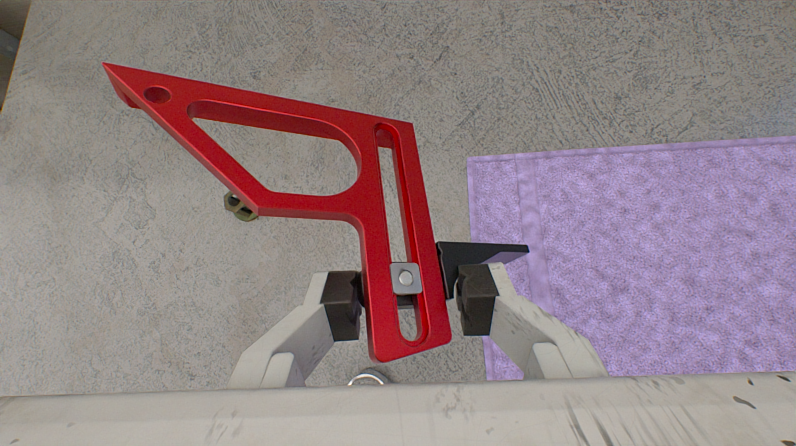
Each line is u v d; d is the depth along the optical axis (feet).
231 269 1.422
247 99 0.336
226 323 1.380
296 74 1.551
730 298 1.066
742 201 1.111
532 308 0.275
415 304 0.322
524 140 1.297
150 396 0.205
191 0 1.761
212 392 0.205
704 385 0.184
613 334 1.107
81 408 0.200
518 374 1.136
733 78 1.201
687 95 1.219
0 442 0.184
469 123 1.351
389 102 1.435
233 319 1.378
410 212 0.356
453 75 1.404
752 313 1.048
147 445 0.177
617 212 1.175
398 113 1.418
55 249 1.614
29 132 1.796
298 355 0.284
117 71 0.296
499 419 0.174
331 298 0.306
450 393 0.191
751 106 1.173
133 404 0.200
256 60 1.608
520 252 0.384
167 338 1.416
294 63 1.564
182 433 0.181
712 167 1.147
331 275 0.335
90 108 1.747
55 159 1.725
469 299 0.297
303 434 0.175
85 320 1.508
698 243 1.111
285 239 1.403
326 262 1.351
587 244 1.173
